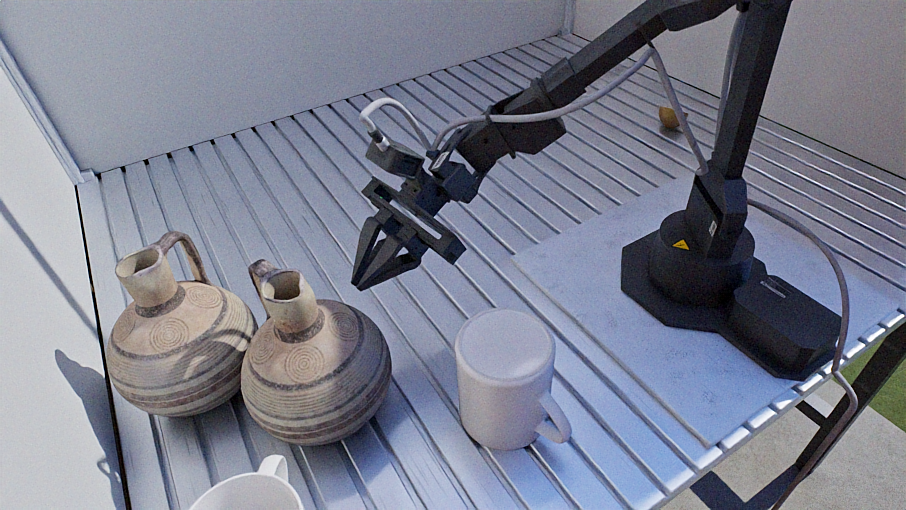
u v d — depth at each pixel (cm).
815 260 83.1
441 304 81.6
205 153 117.5
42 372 55.0
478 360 57.7
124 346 60.9
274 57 119.2
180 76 111.5
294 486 62.0
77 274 83.8
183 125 117.1
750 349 70.5
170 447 66.4
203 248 94.0
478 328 60.9
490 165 65.7
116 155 113.4
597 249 87.3
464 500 61.1
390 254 60.7
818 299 77.3
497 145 63.3
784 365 68.0
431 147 64.0
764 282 72.8
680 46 128.3
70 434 55.1
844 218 91.5
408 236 61.2
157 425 70.1
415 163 57.0
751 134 63.4
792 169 102.6
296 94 126.3
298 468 63.6
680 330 74.4
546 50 149.2
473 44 144.0
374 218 63.8
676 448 63.5
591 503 59.0
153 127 114.2
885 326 74.9
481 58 147.3
